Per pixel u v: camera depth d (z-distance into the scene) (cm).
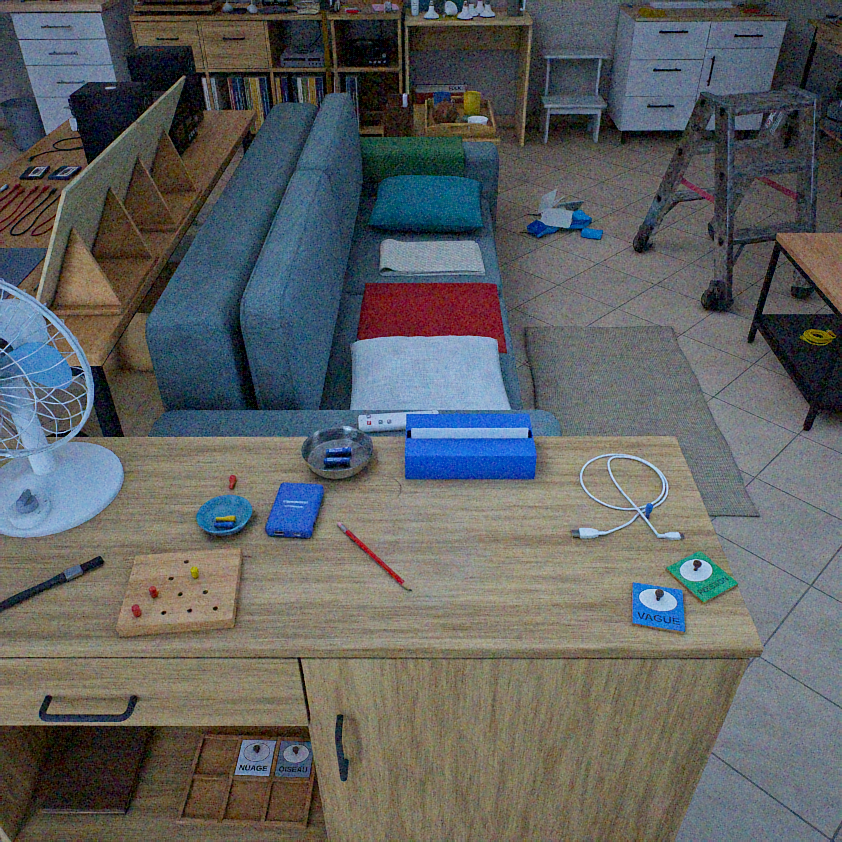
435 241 271.5
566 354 294.6
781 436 254.0
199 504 121.5
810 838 151.5
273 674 103.5
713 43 459.9
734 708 174.3
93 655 100.8
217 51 460.1
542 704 107.4
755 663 183.9
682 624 101.6
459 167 305.6
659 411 264.8
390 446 132.9
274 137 254.1
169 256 198.1
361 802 124.5
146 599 103.9
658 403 268.6
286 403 169.2
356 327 225.4
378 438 134.7
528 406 268.3
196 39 456.1
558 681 104.1
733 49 461.9
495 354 198.3
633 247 373.3
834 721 171.6
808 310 322.2
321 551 113.3
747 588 202.4
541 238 382.3
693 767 117.4
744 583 203.7
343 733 112.2
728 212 305.1
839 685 178.9
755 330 297.7
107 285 166.9
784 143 492.1
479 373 186.5
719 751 166.1
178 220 208.0
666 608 103.7
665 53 463.4
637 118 486.4
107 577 109.5
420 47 500.0
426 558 112.0
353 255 264.9
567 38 500.3
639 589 106.4
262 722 110.5
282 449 132.4
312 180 210.9
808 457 245.3
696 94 477.5
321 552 113.1
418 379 183.1
